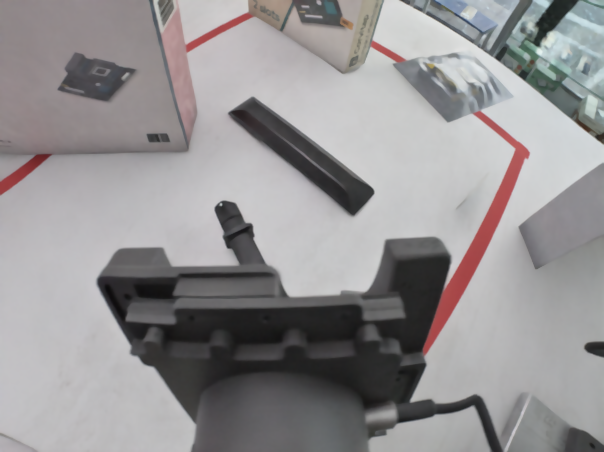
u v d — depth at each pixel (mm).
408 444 298
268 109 442
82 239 353
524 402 311
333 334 88
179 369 87
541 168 494
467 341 355
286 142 417
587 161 530
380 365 88
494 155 486
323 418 78
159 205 385
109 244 356
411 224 413
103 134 371
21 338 292
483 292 384
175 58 314
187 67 365
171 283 91
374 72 530
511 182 467
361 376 91
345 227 401
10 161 385
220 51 516
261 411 77
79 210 368
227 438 72
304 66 516
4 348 286
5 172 376
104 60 266
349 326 86
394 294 93
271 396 81
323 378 90
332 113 476
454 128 497
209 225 382
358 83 512
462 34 1642
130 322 84
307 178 424
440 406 100
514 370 342
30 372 279
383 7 648
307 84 497
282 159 432
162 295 96
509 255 411
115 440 265
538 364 347
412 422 310
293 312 82
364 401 101
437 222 419
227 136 438
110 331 314
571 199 322
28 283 318
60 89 290
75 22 225
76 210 368
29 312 305
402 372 123
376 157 451
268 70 503
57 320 307
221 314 82
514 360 348
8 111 313
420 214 421
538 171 489
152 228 372
